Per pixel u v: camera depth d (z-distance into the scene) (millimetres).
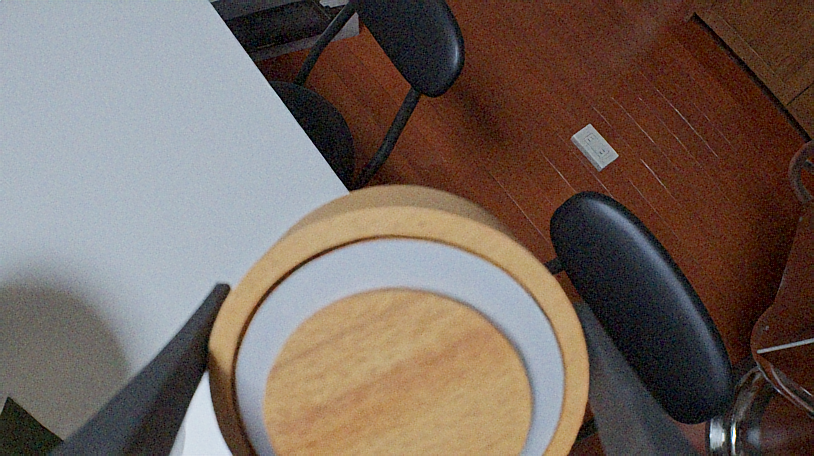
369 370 90
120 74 511
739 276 1196
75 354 406
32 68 512
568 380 98
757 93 1419
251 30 1240
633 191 1268
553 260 595
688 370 467
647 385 507
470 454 93
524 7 1475
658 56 1439
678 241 1223
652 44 1455
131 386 79
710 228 1241
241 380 99
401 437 93
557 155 1294
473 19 1445
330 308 88
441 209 96
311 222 97
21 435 374
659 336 488
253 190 469
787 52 1220
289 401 92
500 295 95
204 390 403
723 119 1371
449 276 95
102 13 543
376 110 1316
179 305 428
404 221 93
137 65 516
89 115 492
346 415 92
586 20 1472
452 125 1310
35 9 546
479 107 1334
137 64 517
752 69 1354
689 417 471
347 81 1346
